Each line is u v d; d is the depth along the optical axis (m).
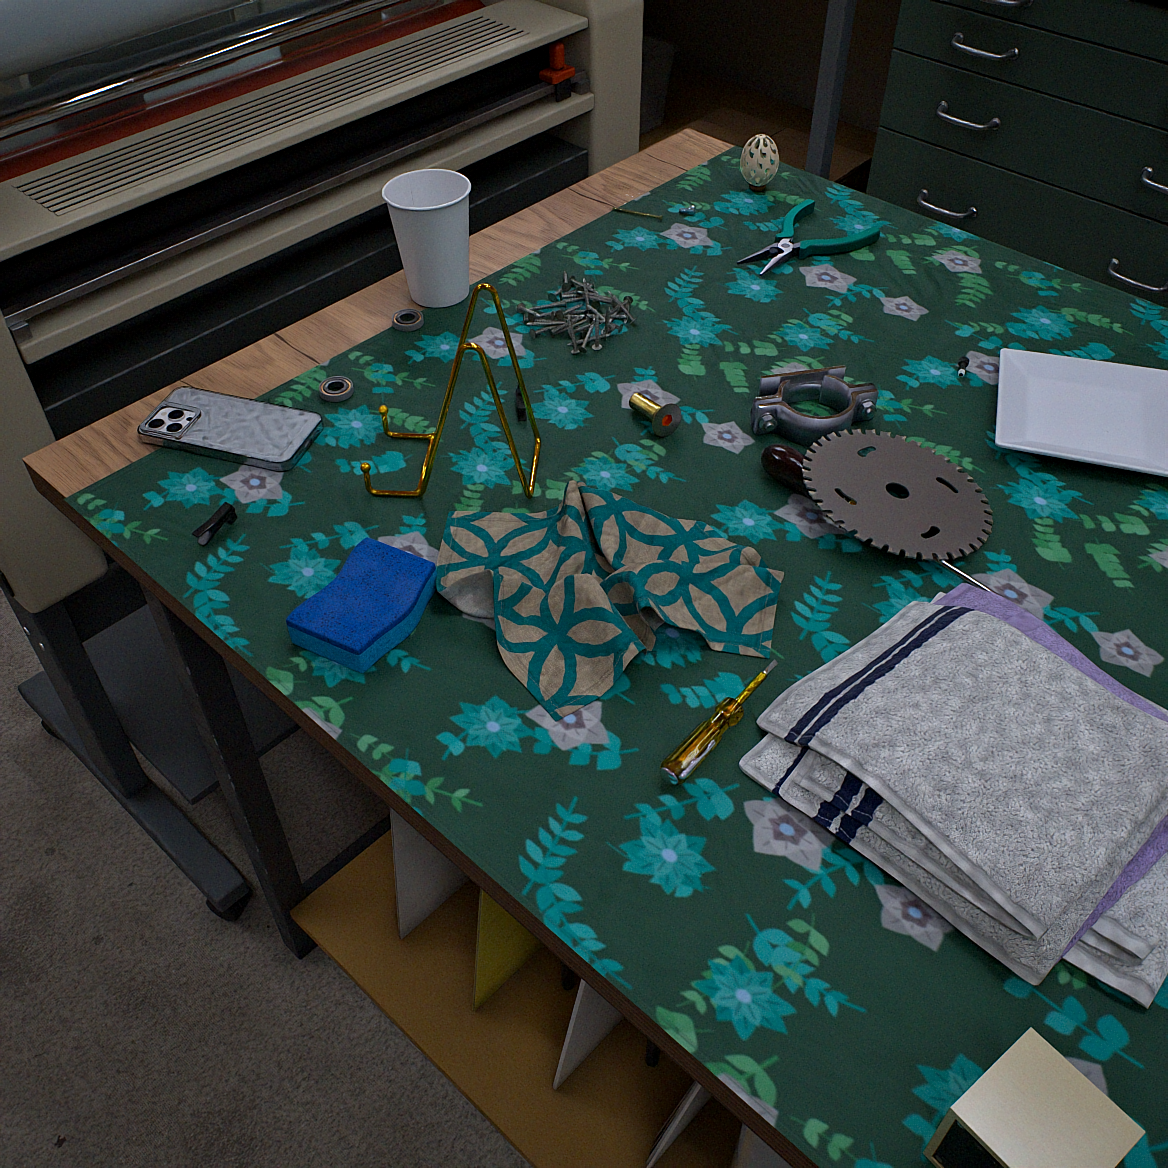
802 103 3.212
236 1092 1.472
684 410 1.025
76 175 1.086
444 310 1.142
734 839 0.715
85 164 1.102
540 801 0.735
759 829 0.720
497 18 1.369
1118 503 0.934
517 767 0.754
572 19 1.365
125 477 0.963
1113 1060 0.617
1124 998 0.642
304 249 1.309
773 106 3.173
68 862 1.709
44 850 1.724
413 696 0.796
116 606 1.515
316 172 1.271
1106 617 0.845
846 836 0.699
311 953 1.606
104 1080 1.484
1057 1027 0.630
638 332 1.113
